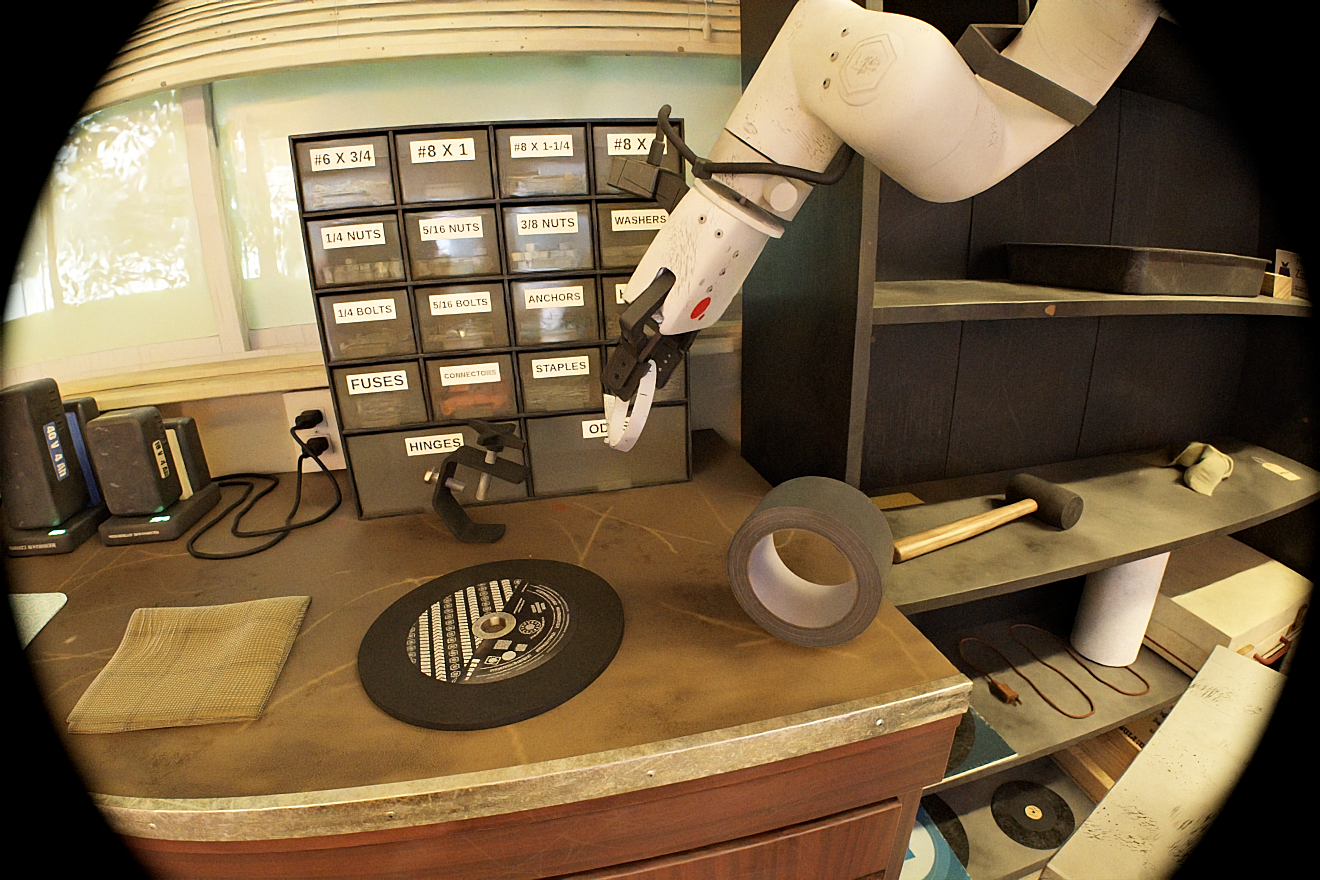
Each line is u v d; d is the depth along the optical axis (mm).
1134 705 915
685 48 763
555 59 820
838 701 368
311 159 531
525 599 481
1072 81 301
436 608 472
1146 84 812
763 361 797
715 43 769
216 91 732
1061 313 604
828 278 596
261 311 842
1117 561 752
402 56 697
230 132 755
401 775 321
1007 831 1063
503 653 416
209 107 718
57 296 731
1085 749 1122
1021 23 328
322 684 395
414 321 602
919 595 698
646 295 407
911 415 976
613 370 462
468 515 658
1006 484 997
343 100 777
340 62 687
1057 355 1003
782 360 733
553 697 373
